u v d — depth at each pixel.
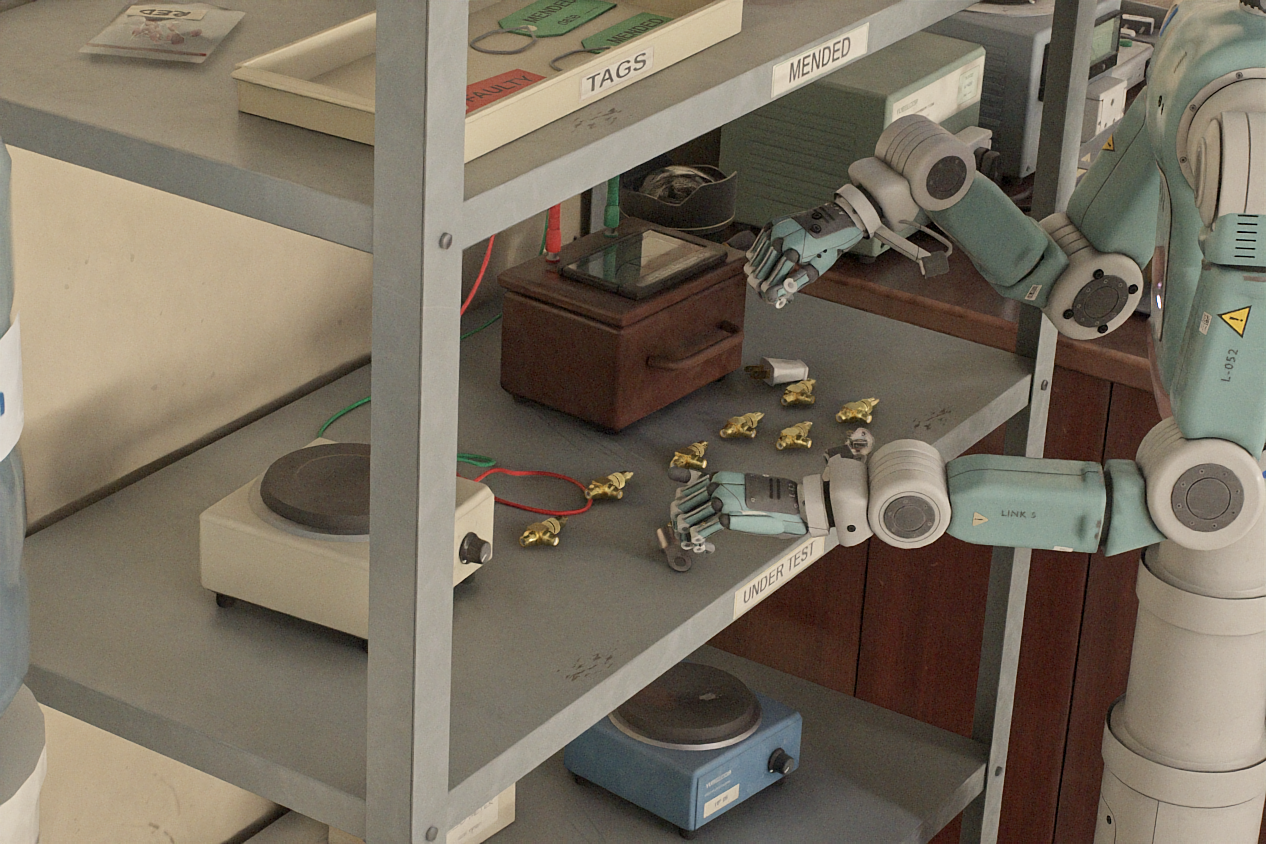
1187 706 2.258
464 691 1.915
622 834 2.462
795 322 2.512
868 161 2.204
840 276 2.619
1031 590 2.626
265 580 1.961
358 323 2.389
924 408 2.362
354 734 1.859
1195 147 2.005
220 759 1.849
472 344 2.435
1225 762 2.278
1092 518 2.017
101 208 2.078
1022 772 2.698
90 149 1.732
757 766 2.486
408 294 1.627
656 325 2.265
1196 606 2.218
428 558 1.699
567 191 1.729
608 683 1.942
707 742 2.453
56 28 1.889
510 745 1.856
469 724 1.877
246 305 2.254
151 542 2.084
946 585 2.675
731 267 2.330
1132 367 2.480
